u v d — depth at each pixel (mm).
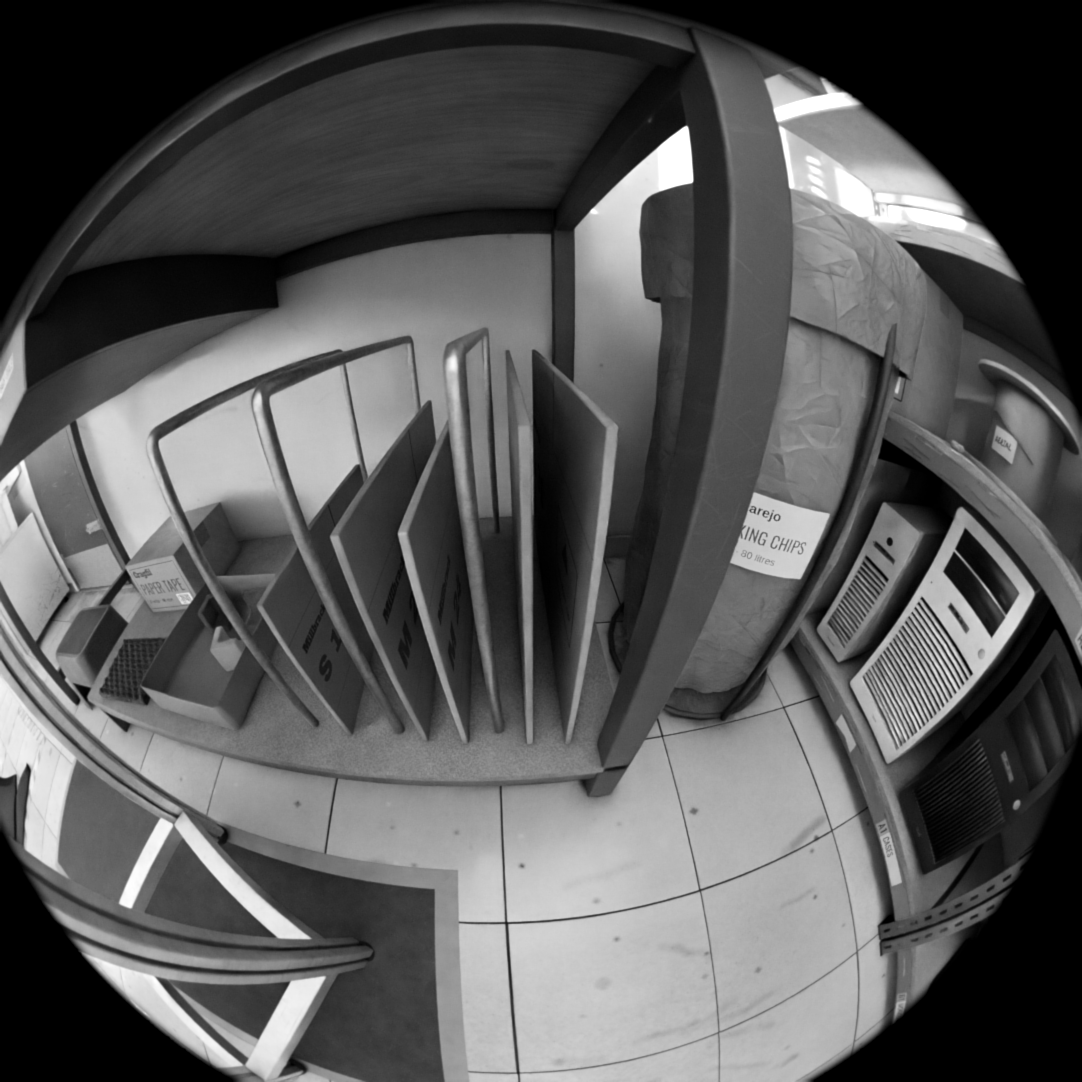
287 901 333
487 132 162
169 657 480
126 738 476
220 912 266
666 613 236
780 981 185
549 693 512
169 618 616
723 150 59
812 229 136
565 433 330
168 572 570
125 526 786
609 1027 201
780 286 103
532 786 543
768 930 278
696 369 157
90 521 724
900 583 417
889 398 251
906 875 184
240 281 343
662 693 305
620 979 273
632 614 663
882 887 233
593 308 608
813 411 273
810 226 135
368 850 440
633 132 114
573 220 387
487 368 601
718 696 655
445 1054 157
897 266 107
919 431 285
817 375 248
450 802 520
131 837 287
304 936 225
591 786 483
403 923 346
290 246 381
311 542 263
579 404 256
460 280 558
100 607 547
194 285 245
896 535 396
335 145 126
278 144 84
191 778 465
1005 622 150
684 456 188
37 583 600
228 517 844
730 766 535
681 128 91
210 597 581
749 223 84
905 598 457
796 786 473
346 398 607
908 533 367
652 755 574
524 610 288
